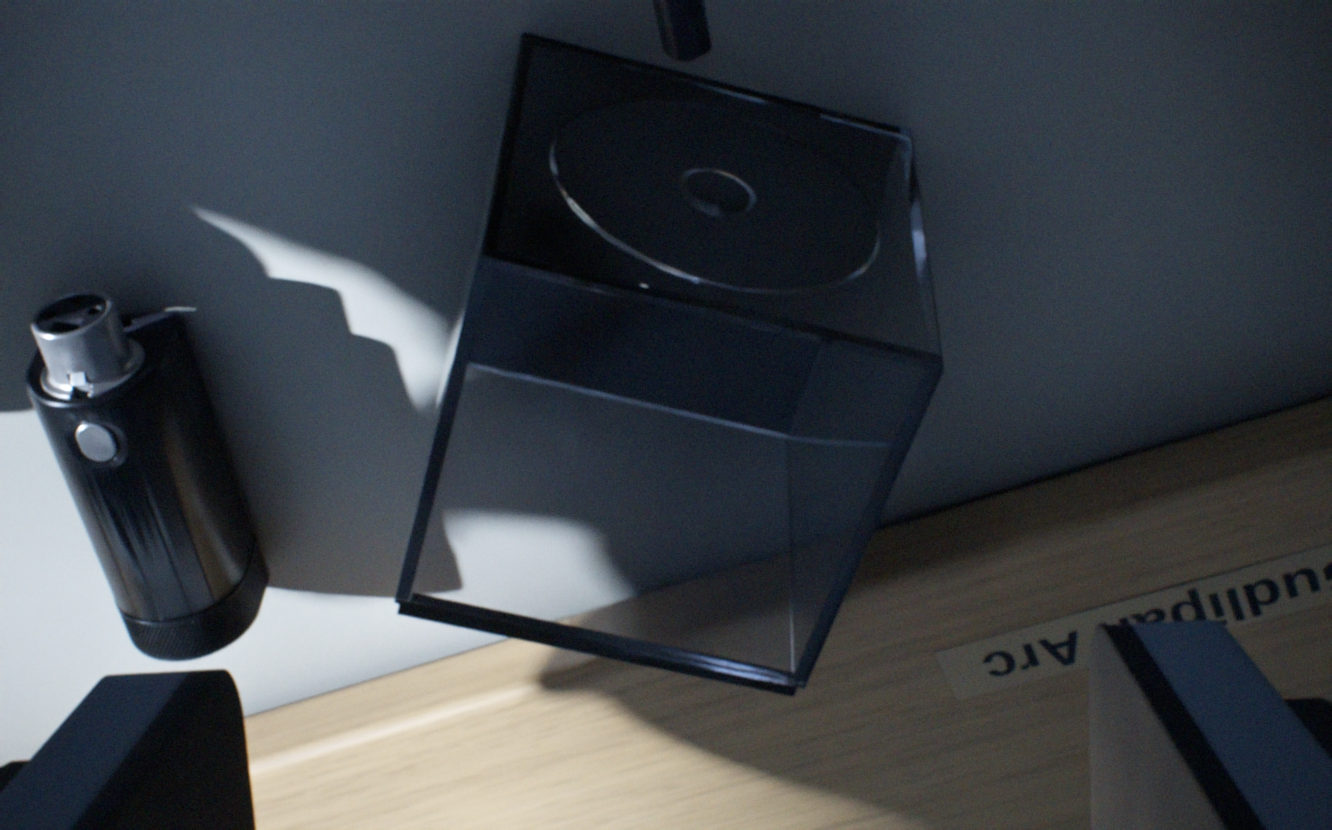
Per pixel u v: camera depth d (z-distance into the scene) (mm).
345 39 363
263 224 389
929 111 370
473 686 442
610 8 358
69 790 96
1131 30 358
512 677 439
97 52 366
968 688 430
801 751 444
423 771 451
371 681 459
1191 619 415
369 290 398
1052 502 411
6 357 410
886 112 370
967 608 415
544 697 435
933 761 445
